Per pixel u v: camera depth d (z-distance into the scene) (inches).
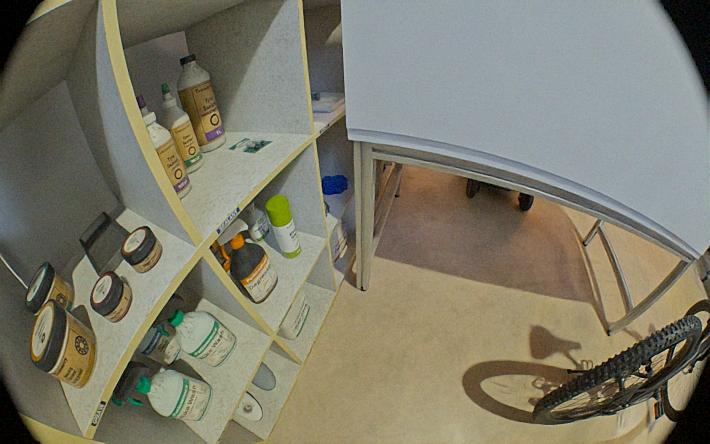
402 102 16.79
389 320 36.73
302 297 33.10
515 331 32.28
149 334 14.21
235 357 18.71
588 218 51.51
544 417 16.64
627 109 7.44
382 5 11.70
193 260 10.51
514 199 58.51
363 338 34.69
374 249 37.27
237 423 22.82
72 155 10.10
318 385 29.29
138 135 6.13
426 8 10.91
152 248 9.54
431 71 14.21
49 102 5.49
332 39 23.97
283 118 19.47
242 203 13.57
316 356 32.65
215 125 18.34
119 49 3.73
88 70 4.19
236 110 20.38
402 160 21.18
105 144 7.98
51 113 6.19
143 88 15.76
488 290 39.04
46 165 7.27
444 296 39.17
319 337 34.97
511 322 33.66
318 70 27.72
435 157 19.69
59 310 4.10
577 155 12.76
